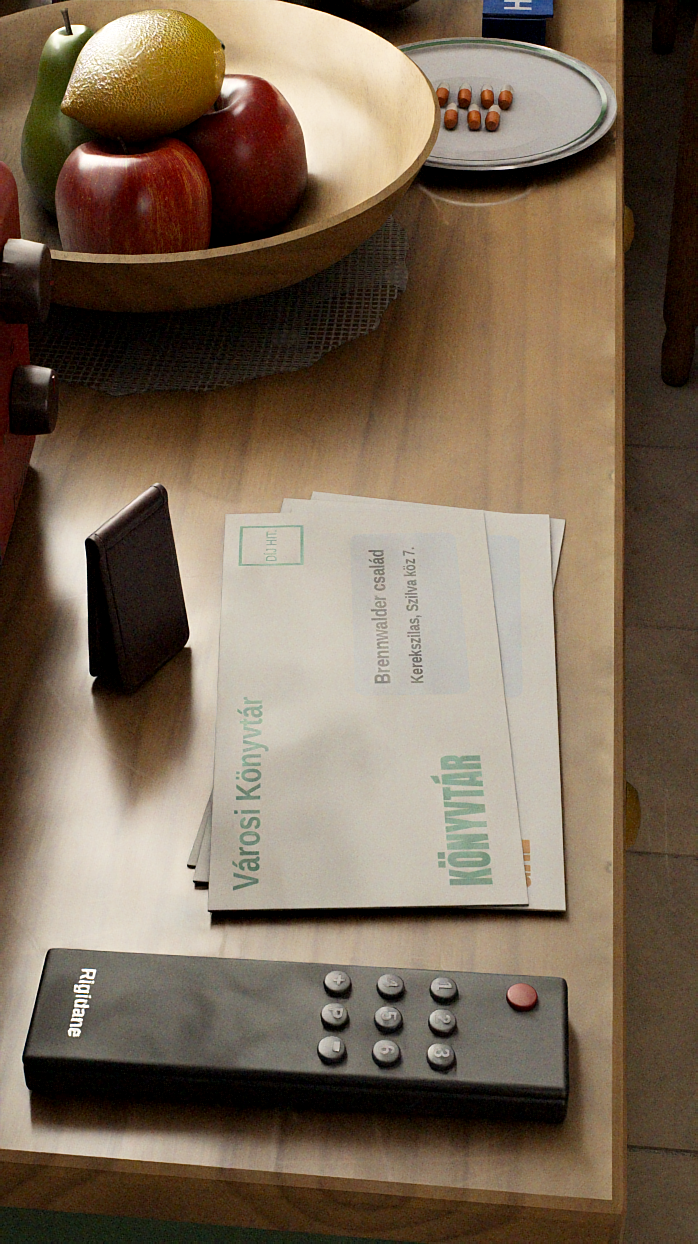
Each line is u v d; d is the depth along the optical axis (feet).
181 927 2.236
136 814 2.368
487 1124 2.038
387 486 2.852
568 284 3.264
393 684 2.515
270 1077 2.015
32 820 2.361
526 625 2.605
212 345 3.124
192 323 3.178
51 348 3.118
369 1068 2.018
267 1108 2.053
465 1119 2.042
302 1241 2.135
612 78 3.828
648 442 7.941
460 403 3.008
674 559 7.384
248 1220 2.029
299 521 2.767
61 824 2.356
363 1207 1.993
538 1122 2.039
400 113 3.292
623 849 2.333
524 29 3.994
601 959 2.200
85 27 3.193
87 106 3.079
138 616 2.478
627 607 7.179
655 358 8.395
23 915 2.250
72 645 2.596
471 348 3.121
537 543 2.734
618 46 3.938
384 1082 2.010
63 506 2.820
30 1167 2.011
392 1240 2.116
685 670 6.924
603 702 2.511
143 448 2.924
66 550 2.745
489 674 2.528
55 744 2.458
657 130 9.935
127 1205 2.033
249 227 3.273
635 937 6.022
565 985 2.104
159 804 2.380
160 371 3.069
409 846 2.307
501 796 2.367
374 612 2.620
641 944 6.002
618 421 2.976
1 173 2.561
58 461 2.900
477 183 3.519
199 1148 2.017
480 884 2.262
